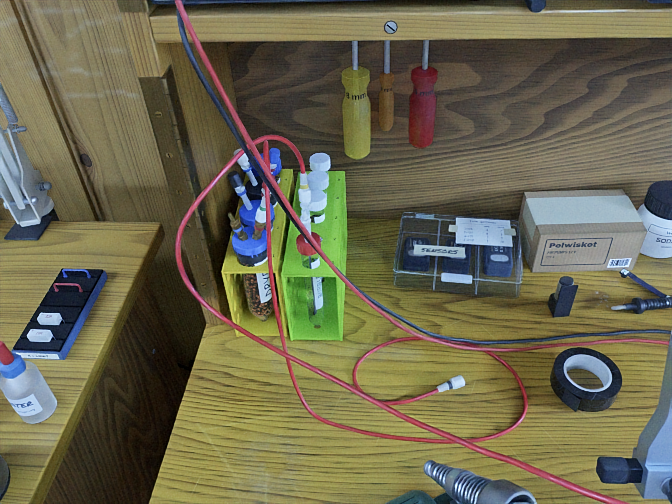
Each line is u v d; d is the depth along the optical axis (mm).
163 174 988
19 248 787
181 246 1092
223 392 577
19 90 906
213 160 592
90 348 653
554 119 658
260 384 583
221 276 628
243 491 501
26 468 548
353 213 766
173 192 527
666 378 326
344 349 611
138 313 774
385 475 507
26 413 569
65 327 656
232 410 562
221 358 609
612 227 647
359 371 589
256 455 526
